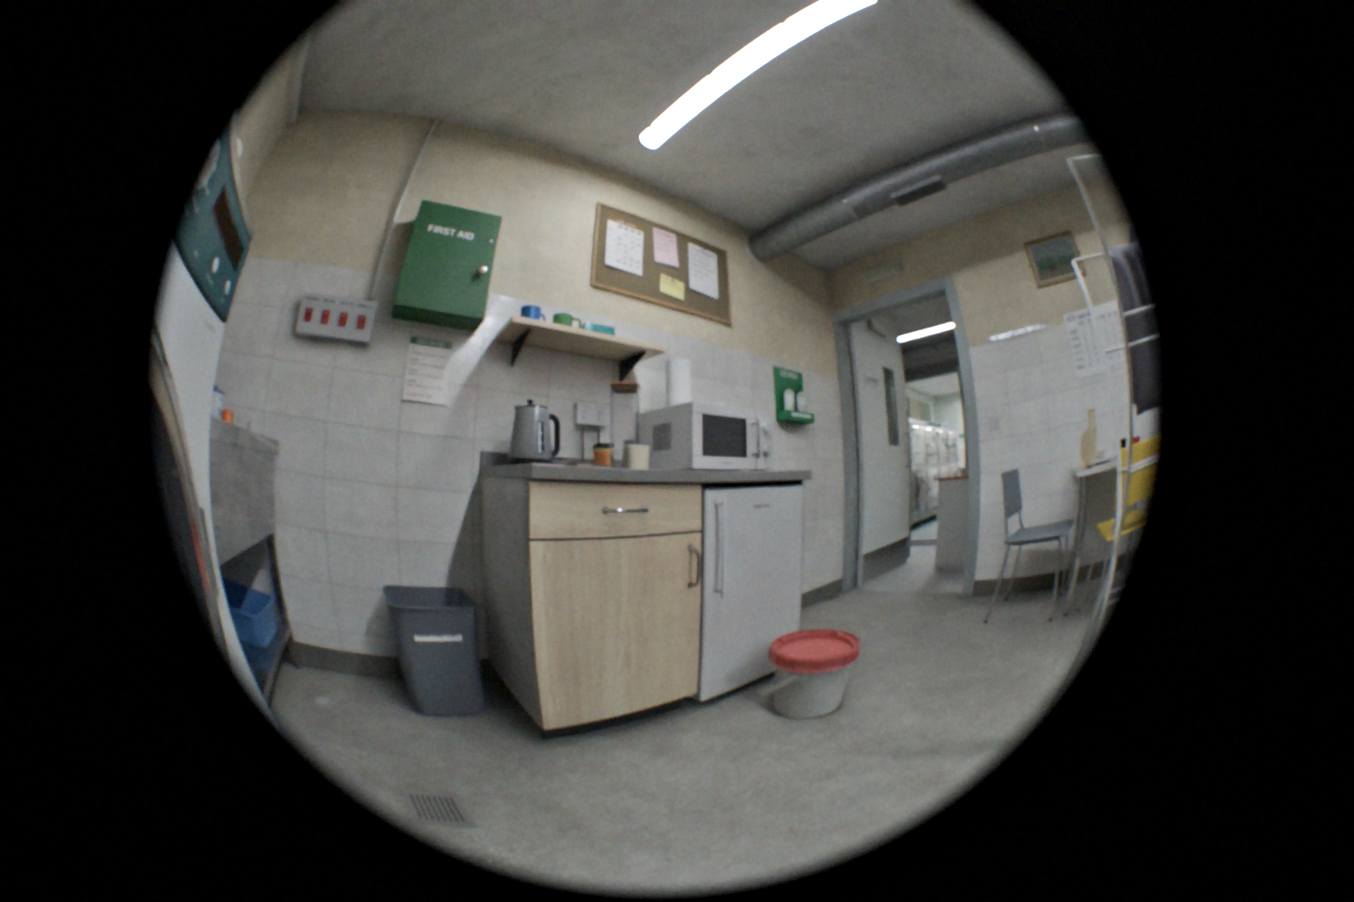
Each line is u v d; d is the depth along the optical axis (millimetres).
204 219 179
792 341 2778
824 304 3132
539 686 941
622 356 1890
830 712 1059
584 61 1366
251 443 739
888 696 1055
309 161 1156
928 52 986
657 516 1262
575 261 1924
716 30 1188
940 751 561
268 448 911
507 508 1202
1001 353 1990
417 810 375
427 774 576
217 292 289
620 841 461
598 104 1647
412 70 1187
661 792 700
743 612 1394
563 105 1635
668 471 1288
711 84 1447
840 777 641
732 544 1412
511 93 1506
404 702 956
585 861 356
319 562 1070
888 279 2758
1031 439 1752
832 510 2771
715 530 1378
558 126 1779
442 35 1036
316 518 1105
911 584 2539
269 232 1053
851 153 1860
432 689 966
